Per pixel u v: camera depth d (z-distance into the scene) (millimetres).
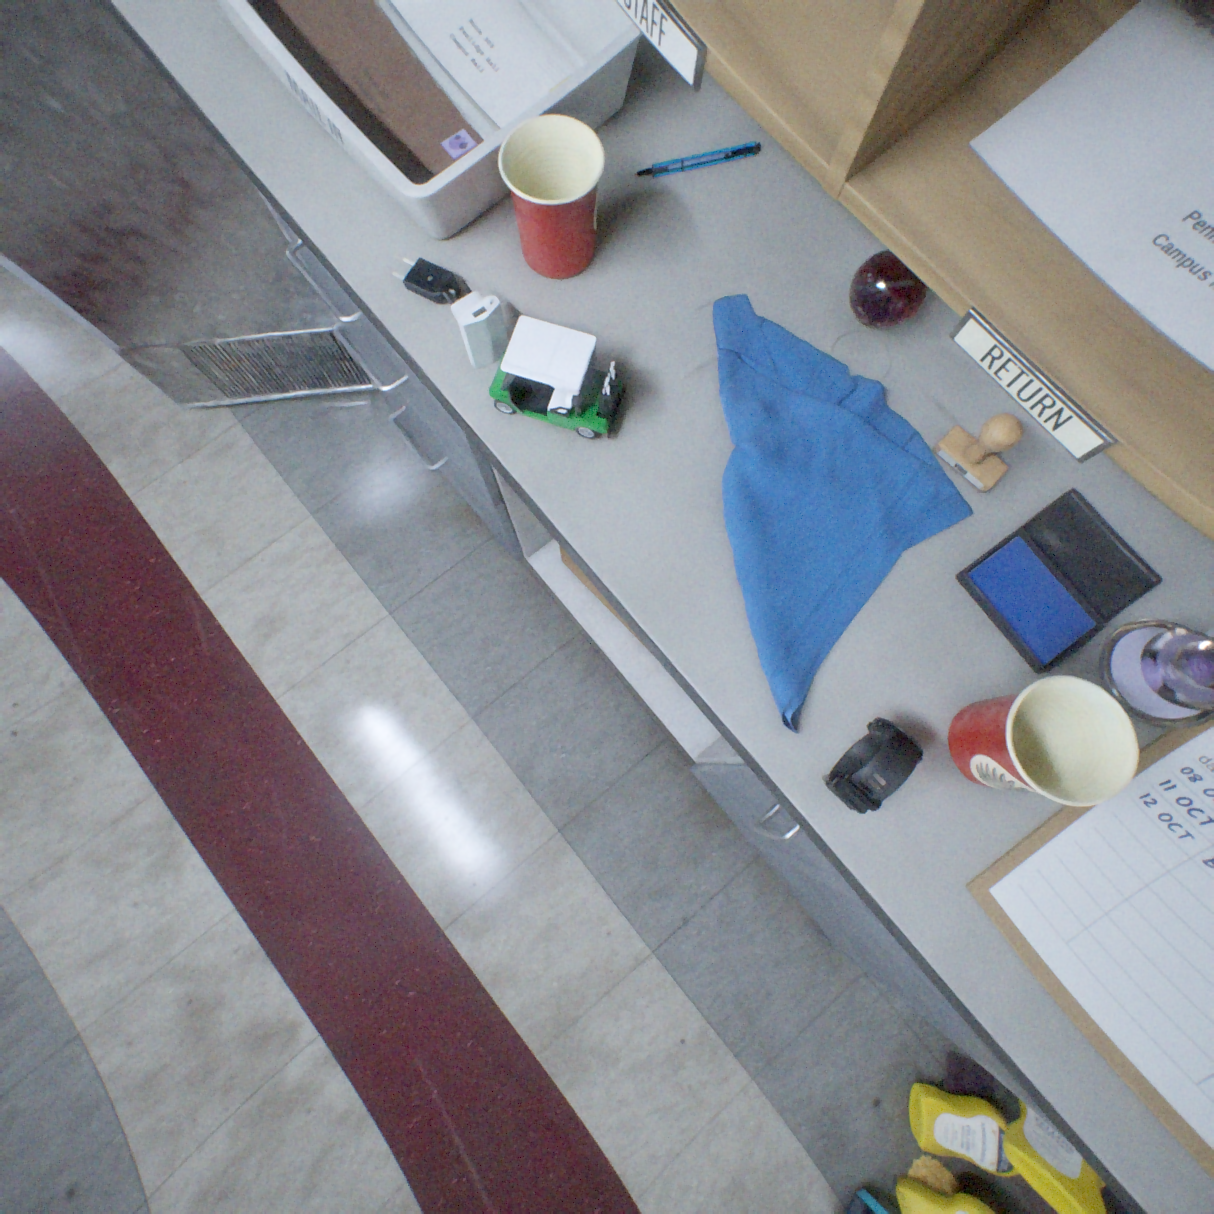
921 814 575
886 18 380
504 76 720
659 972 1394
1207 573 621
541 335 576
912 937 555
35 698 1502
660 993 1385
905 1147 1335
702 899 1424
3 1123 1351
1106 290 348
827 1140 1334
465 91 717
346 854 1438
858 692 596
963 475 634
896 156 365
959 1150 1288
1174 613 613
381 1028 1368
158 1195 1322
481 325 603
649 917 1416
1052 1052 539
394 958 1396
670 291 679
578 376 570
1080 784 497
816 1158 1328
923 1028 1375
